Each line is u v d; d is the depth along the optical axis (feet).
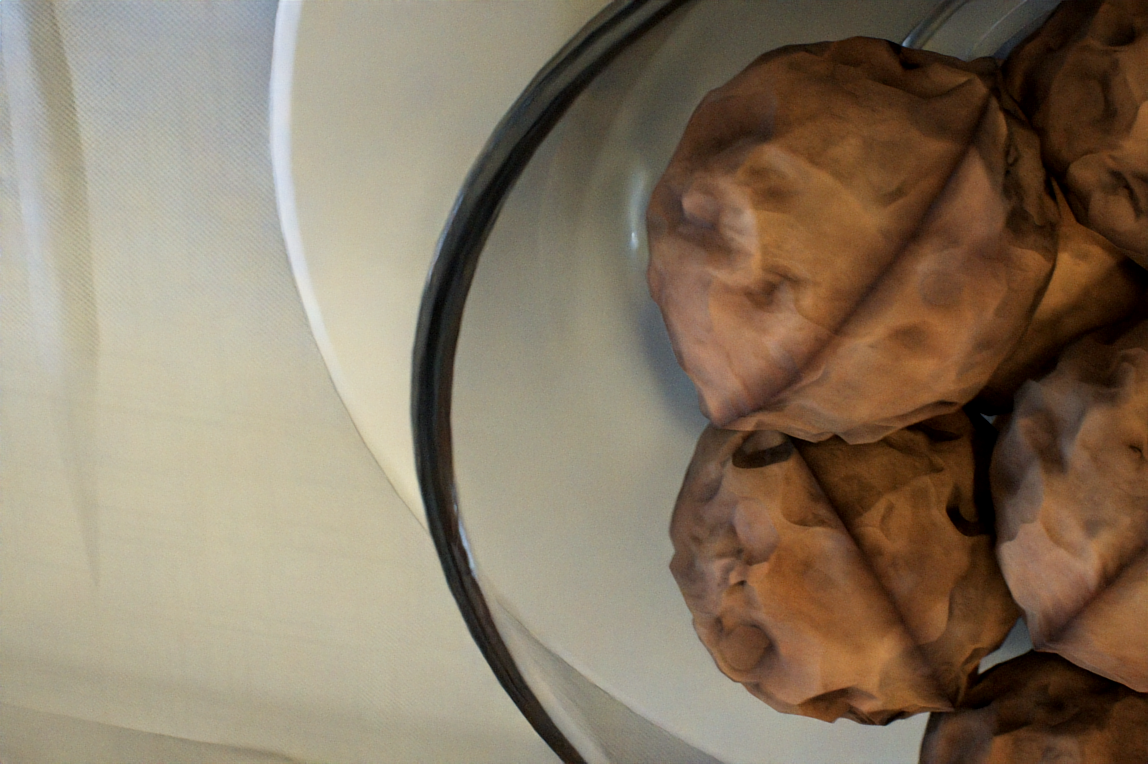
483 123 0.871
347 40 0.854
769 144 0.672
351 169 0.885
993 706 0.789
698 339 0.696
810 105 0.670
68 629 1.140
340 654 1.117
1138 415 0.694
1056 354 0.737
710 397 0.710
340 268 0.910
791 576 0.751
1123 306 0.744
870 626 0.751
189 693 1.147
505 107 0.867
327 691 1.132
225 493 1.073
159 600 1.118
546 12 0.842
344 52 0.857
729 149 0.680
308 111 0.872
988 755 0.781
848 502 0.747
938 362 0.676
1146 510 0.686
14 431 1.075
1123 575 0.690
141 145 0.975
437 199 0.891
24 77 0.965
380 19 0.848
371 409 0.945
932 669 0.760
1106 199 0.679
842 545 0.744
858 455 0.750
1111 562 0.692
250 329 1.019
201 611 1.117
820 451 0.751
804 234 0.663
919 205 0.659
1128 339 0.709
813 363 0.671
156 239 1.001
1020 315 0.685
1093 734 0.765
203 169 0.977
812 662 0.761
